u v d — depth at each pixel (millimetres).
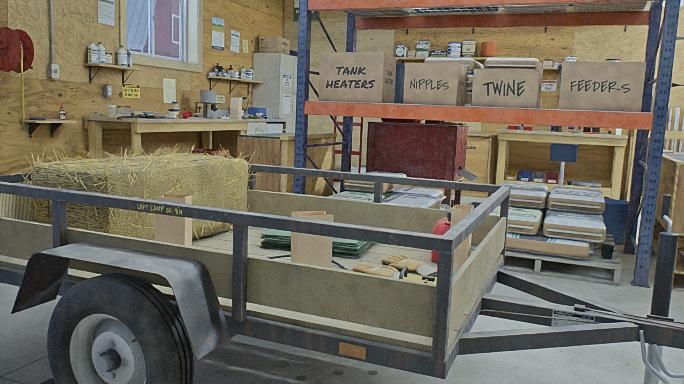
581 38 7414
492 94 3996
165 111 6672
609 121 3701
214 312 1687
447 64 4084
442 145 5358
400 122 5613
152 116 5562
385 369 2366
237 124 6893
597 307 1992
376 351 1562
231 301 1805
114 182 2108
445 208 5067
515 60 4236
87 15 5515
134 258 1730
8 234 2082
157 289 1747
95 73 5574
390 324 1540
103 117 5468
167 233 2185
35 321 2719
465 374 2351
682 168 3571
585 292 3547
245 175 2849
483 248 1962
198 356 1570
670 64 3536
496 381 2300
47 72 5163
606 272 4040
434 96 4152
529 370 2413
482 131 8024
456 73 4061
